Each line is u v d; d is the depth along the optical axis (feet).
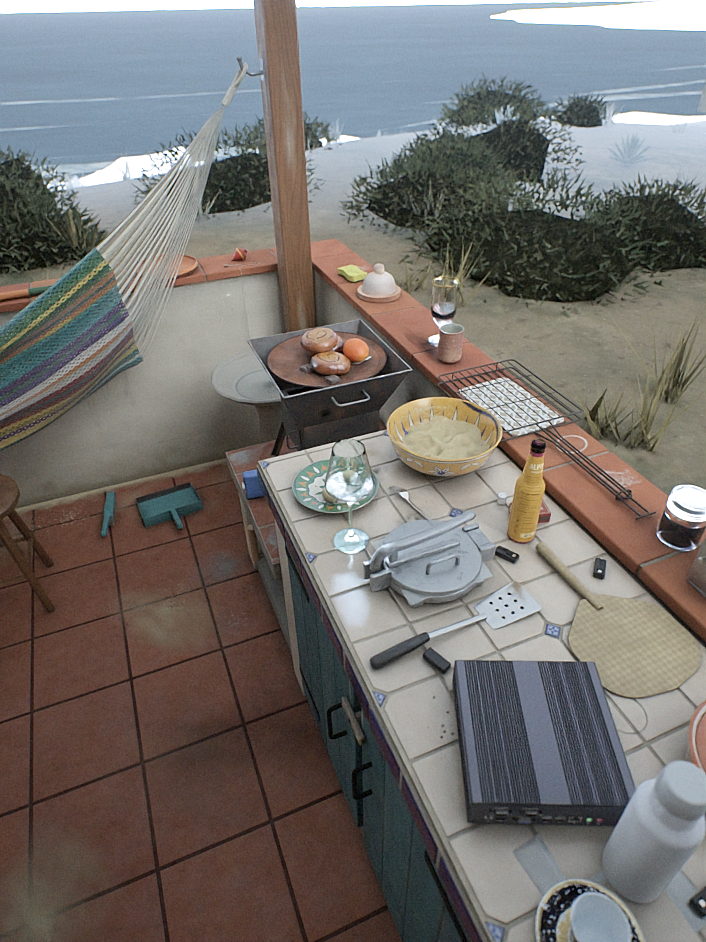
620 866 2.356
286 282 7.784
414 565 3.663
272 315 8.530
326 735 5.300
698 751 2.690
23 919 4.762
